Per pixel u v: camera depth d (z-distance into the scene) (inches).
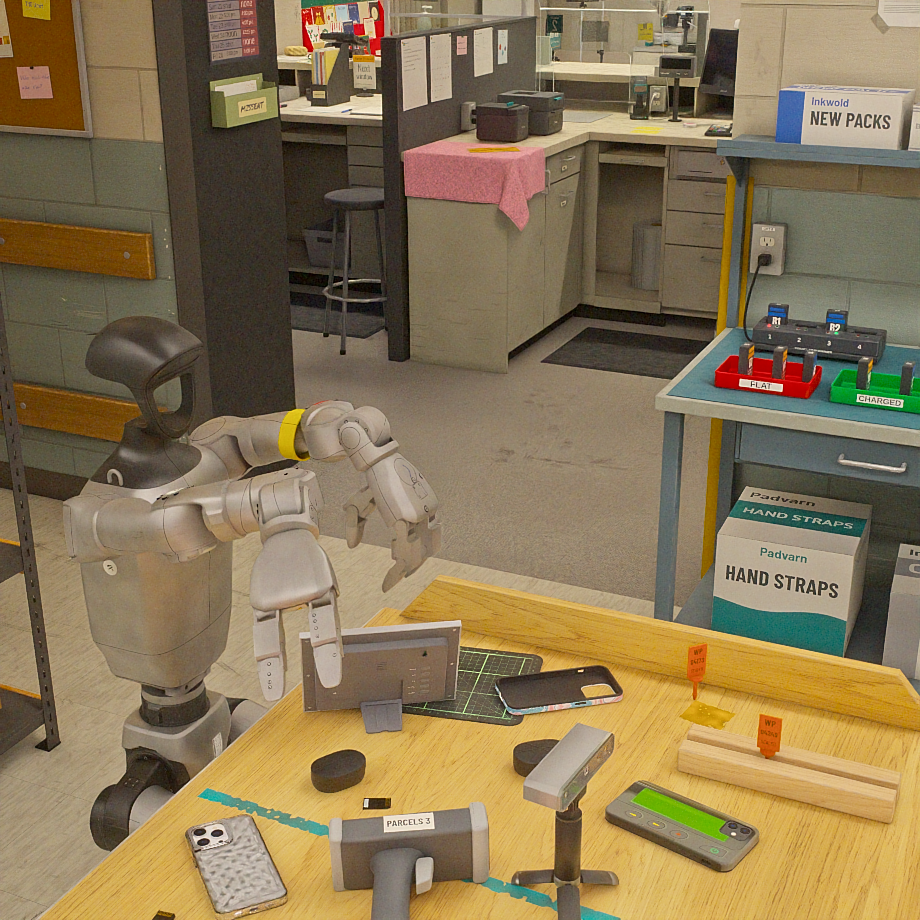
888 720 64.99
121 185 155.96
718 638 67.50
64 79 153.94
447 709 66.42
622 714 66.08
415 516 62.04
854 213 121.94
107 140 154.69
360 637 62.84
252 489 56.92
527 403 211.86
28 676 135.43
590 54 452.84
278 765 62.22
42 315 167.81
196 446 71.09
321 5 319.72
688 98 273.38
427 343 230.00
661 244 244.39
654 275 260.39
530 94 236.83
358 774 60.38
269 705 130.16
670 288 245.19
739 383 111.34
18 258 164.92
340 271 276.81
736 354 120.92
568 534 166.29
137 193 155.36
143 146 152.82
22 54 155.30
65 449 173.76
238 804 59.47
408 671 64.40
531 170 218.63
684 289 244.12
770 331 120.15
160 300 159.10
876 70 117.16
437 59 226.67
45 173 160.15
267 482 56.87
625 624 69.51
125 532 59.30
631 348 237.81
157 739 71.44
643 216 267.95
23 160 160.92
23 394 172.17
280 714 66.24
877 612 127.16
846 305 124.99
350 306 265.01
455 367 229.27
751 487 129.12
